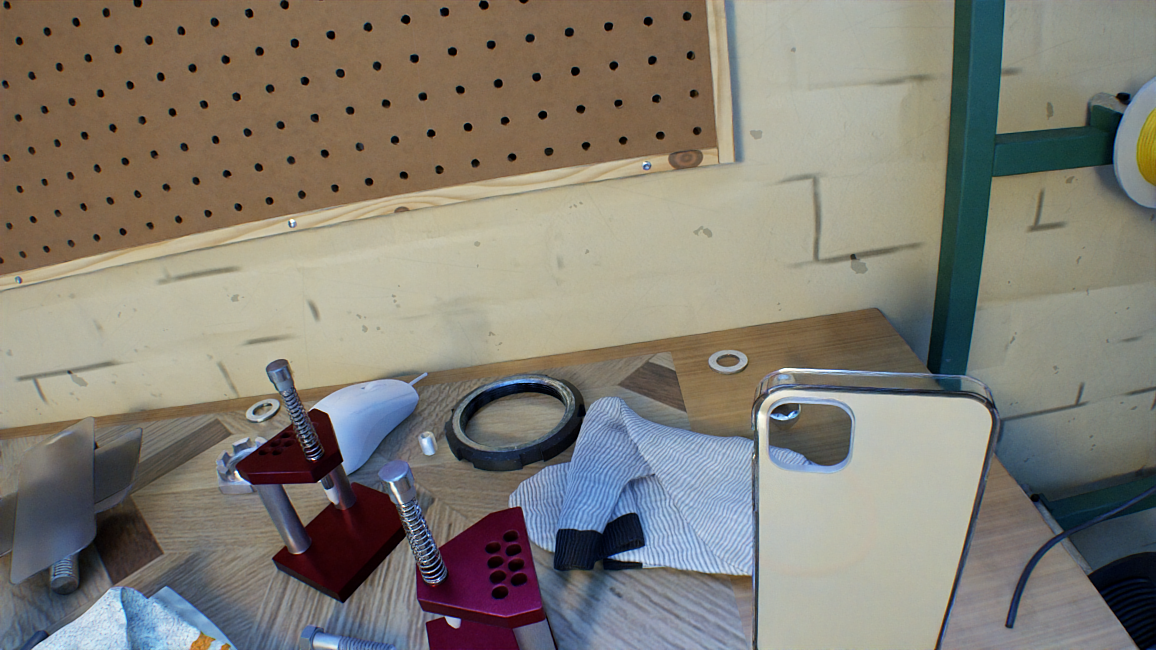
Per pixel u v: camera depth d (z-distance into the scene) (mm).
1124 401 640
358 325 551
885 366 490
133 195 458
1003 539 338
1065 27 459
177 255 512
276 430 522
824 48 464
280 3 405
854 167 508
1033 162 451
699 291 553
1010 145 444
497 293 544
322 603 364
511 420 496
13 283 480
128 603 340
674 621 330
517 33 425
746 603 334
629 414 454
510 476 442
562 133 458
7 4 388
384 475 248
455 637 326
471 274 535
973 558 331
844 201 521
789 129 492
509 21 421
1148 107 388
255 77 426
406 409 508
